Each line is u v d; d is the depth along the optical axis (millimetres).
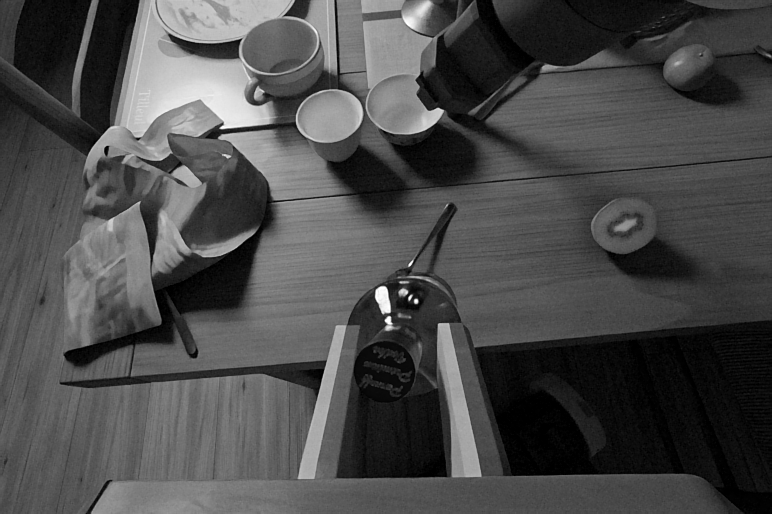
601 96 501
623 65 516
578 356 1118
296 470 1043
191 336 409
